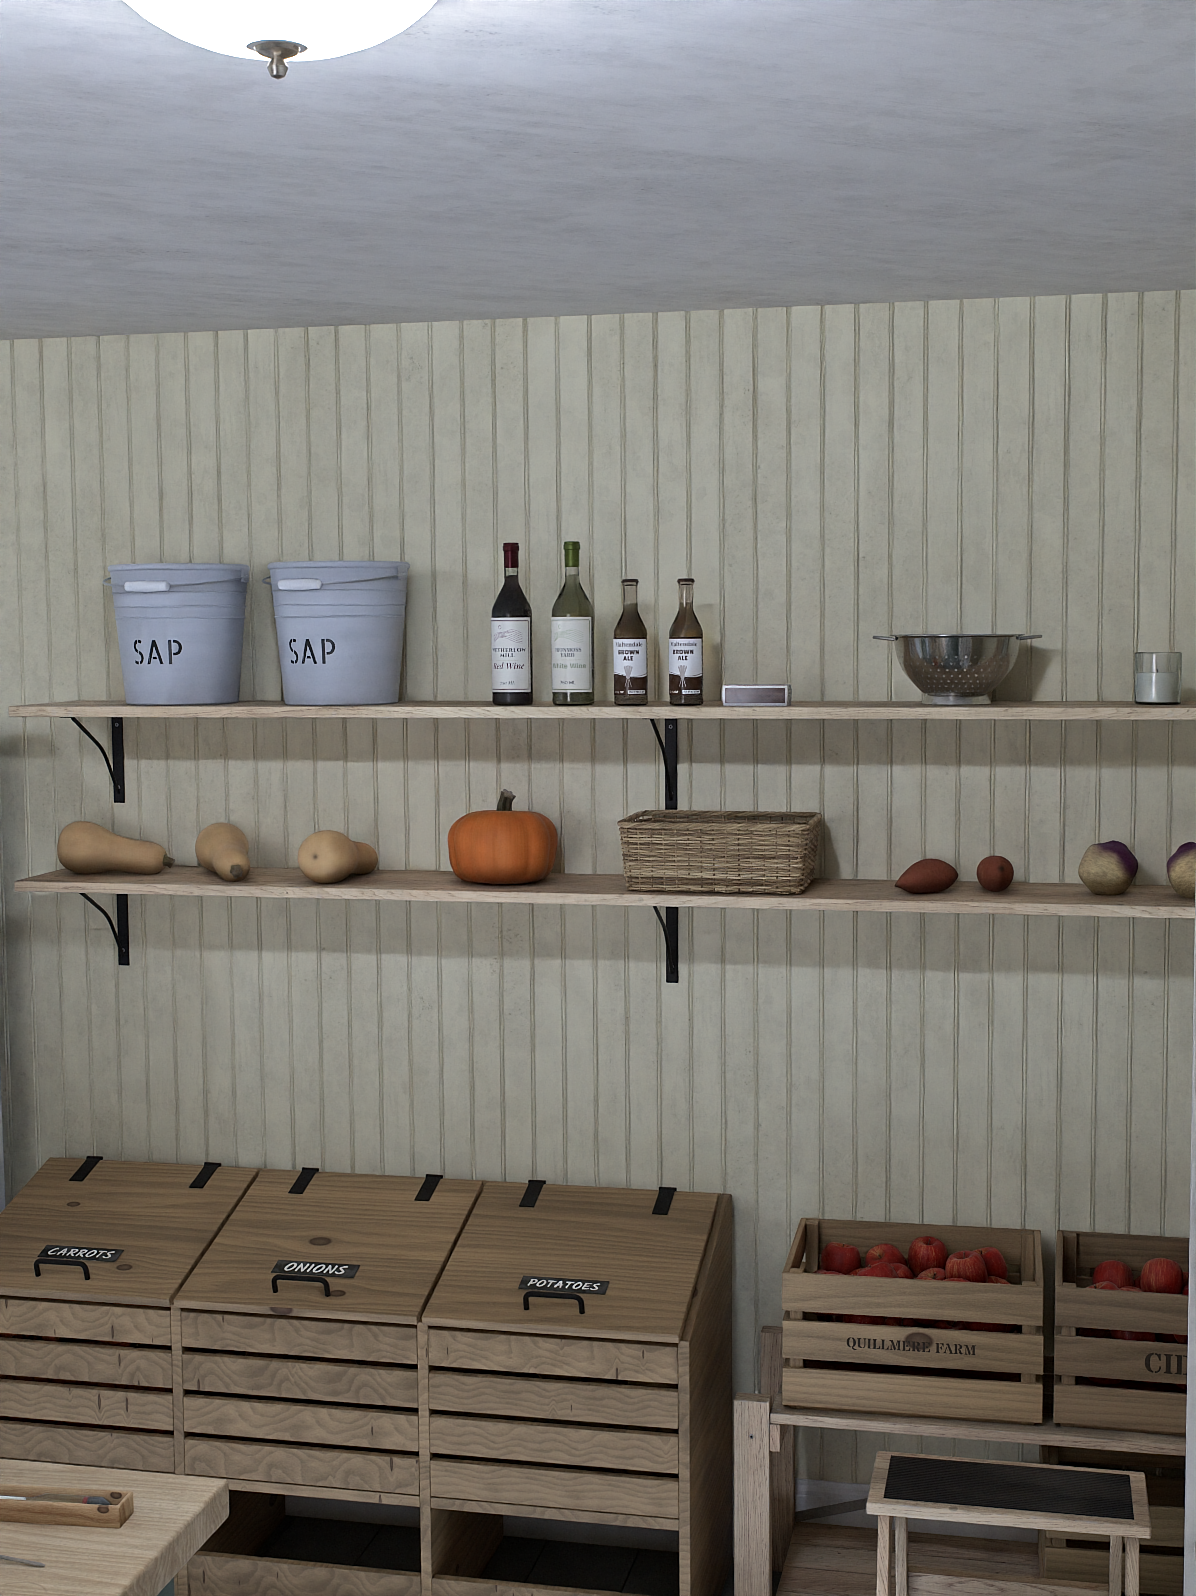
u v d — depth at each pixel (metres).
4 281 3.367
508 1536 4.014
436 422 3.868
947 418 3.658
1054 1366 3.394
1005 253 3.184
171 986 4.090
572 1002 3.907
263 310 3.698
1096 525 3.617
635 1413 3.419
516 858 3.662
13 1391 3.677
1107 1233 3.676
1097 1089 3.702
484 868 3.669
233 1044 4.071
